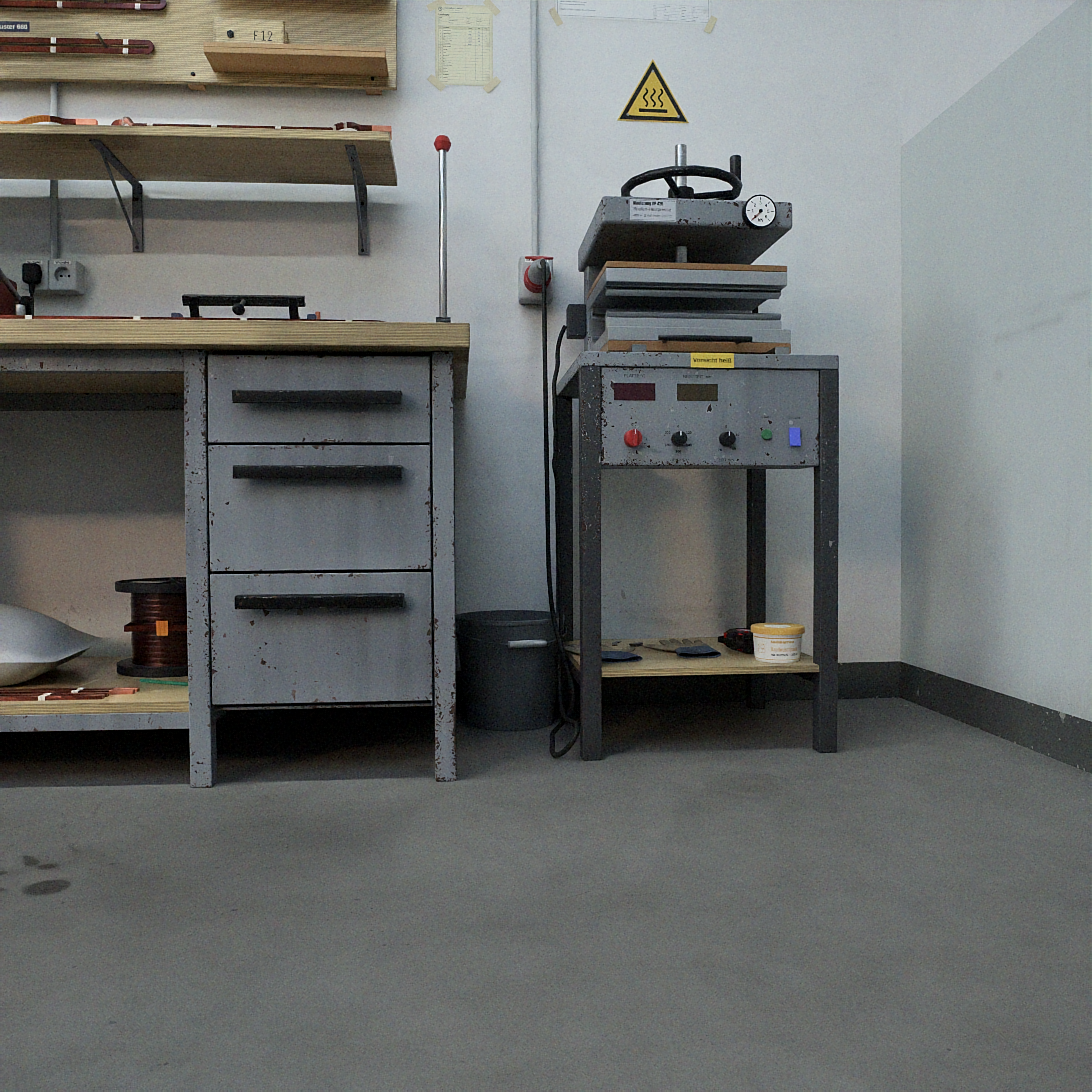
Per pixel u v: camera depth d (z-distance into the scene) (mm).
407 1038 872
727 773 1793
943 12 2261
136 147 2074
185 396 1682
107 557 2330
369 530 1718
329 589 1714
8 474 2301
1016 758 1880
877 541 2523
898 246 2505
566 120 2410
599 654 1890
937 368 2326
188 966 1014
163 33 2259
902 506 2519
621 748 1996
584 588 1883
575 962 1025
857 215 2492
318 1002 939
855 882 1245
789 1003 932
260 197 2342
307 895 1212
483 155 2392
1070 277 1808
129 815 1543
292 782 1743
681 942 1072
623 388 1884
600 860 1336
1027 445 1957
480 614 2364
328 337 1664
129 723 1693
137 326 1632
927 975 985
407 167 2375
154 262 2321
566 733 2141
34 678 1957
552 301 2420
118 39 2239
